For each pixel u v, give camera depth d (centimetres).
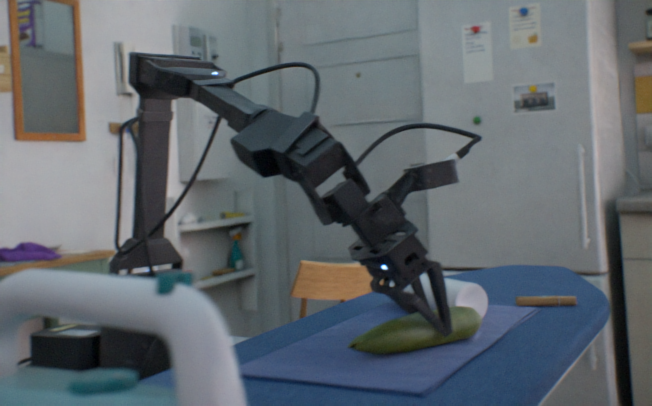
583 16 258.6
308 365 73.3
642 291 259.2
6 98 271.6
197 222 360.7
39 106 282.4
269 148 79.4
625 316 291.3
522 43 268.5
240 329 387.0
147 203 105.5
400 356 75.2
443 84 282.8
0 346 51.7
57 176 289.4
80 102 298.4
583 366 260.0
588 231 258.5
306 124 79.3
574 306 98.2
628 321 261.4
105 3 315.6
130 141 324.1
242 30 401.1
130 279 46.6
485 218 275.6
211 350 42.5
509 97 270.9
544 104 265.0
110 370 48.9
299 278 186.7
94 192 305.1
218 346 42.8
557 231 263.4
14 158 273.3
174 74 93.6
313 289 188.4
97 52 310.3
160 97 103.7
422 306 75.0
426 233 357.5
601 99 270.9
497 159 273.2
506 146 271.5
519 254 269.8
